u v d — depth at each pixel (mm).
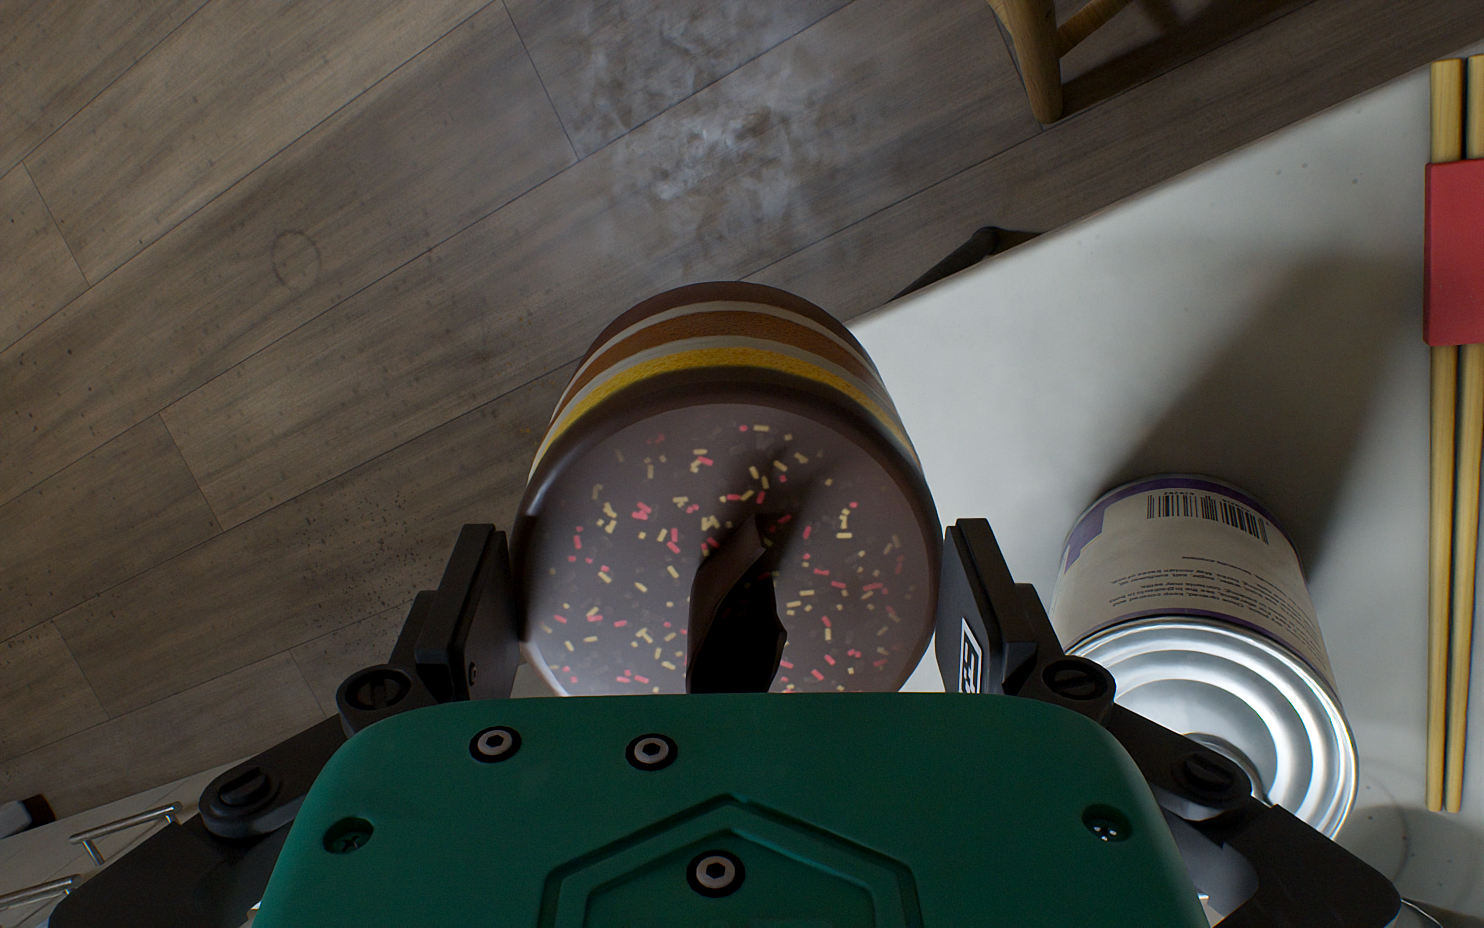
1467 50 289
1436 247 295
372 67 1238
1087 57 986
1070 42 840
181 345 1464
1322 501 333
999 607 173
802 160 1103
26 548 1706
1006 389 356
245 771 149
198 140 1352
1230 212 318
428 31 1201
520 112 1192
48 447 1617
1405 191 301
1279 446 333
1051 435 355
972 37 1014
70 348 1539
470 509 1379
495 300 1274
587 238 1210
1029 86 895
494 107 1201
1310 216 311
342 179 1297
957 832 116
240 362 1437
